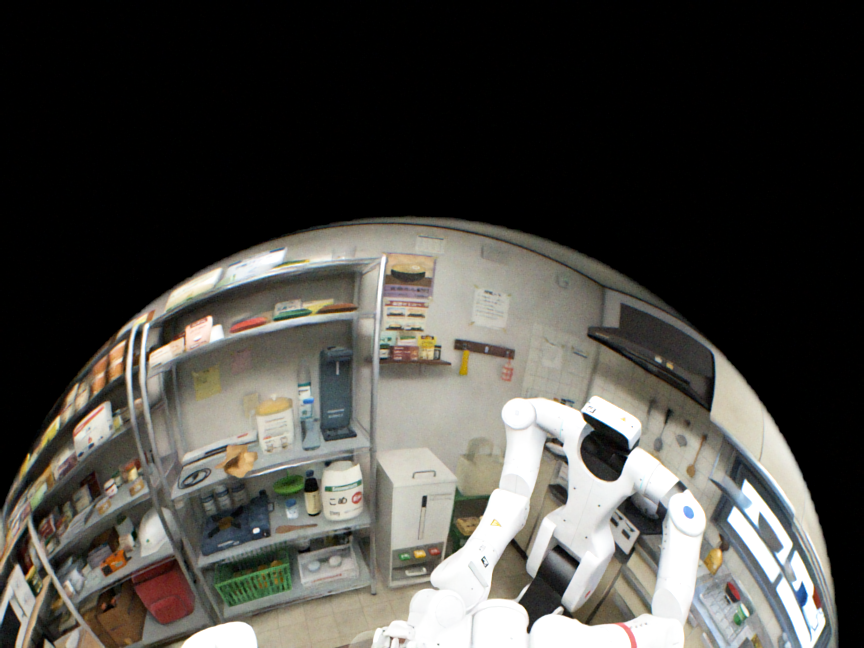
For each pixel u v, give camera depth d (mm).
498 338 1083
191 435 1064
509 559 2116
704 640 891
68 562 988
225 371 871
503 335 1065
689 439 916
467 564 629
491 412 1520
